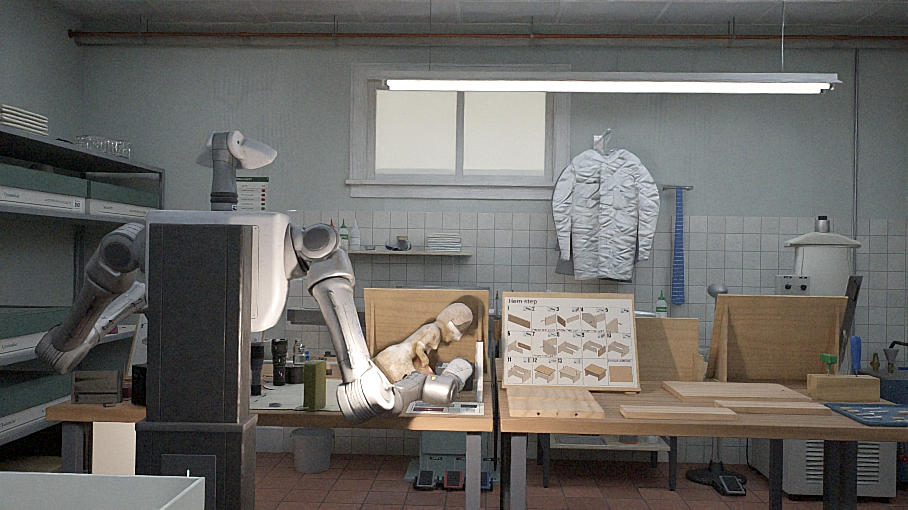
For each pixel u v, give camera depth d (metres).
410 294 2.690
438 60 4.924
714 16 4.690
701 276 4.844
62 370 1.999
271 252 1.775
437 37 4.814
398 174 5.000
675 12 4.626
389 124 5.036
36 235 4.519
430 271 4.911
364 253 4.734
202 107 4.982
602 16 4.725
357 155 4.927
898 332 4.794
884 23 4.773
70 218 3.893
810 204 4.826
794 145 4.832
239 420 1.660
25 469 3.729
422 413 2.075
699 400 2.308
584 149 4.883
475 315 2.712
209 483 1.636
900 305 4.794
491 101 5.011
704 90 4.187
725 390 2.413
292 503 3.934
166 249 1.655
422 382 1.993
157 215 1.772
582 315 2.544
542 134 4.996
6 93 4.215
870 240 4.804
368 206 4.935
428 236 4.744
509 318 2.547
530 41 4.792
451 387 1.986
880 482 4.075
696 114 4.857
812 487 4.089
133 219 4.516
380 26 4.940
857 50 4.800
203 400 1.654
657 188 4.864
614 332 2.517
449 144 5.020
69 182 3.846
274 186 4.960
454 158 5.018
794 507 4.000
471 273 4.901
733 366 2.750
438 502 3.988
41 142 3.598
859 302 4.804
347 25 4.948
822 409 2.142
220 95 4.978
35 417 3.595
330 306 1.766
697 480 4.406
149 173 4.993
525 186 4.875
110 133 5.005
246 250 1.694
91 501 0.823
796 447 4.093
